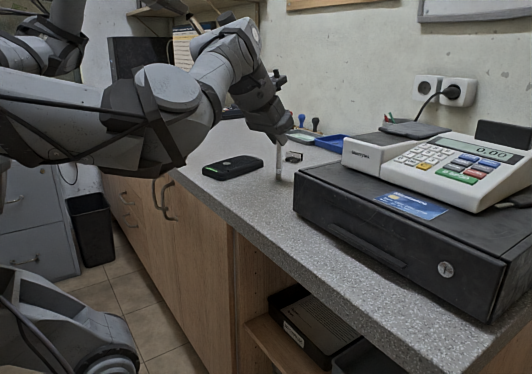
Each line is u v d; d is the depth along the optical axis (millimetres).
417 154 576
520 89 758
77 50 873
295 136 1249
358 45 1101
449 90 812
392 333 391
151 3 844
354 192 527
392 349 396
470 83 812
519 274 397
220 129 1354
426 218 447
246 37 553
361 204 502
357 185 555
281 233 594
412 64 963
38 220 1706
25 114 329
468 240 398
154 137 415
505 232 416
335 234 562
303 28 1290
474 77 834
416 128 660
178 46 1833
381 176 568
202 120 435
